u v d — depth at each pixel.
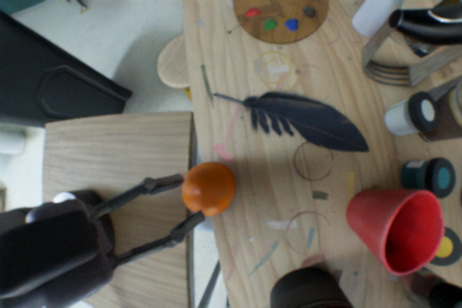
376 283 0.187
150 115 0.266
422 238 0.117
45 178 0.303
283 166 0.219
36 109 0.512
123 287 0.256
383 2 0.142
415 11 0.094
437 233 0.103
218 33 0.244
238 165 0.227
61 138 0.299
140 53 1.147
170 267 0.246
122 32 1.203
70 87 0.648
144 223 0.256
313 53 0.223
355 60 0.214
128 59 1.161
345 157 0.209
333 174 0.210
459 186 0.174
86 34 1.297
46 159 0.306
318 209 0.210
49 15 1.469
